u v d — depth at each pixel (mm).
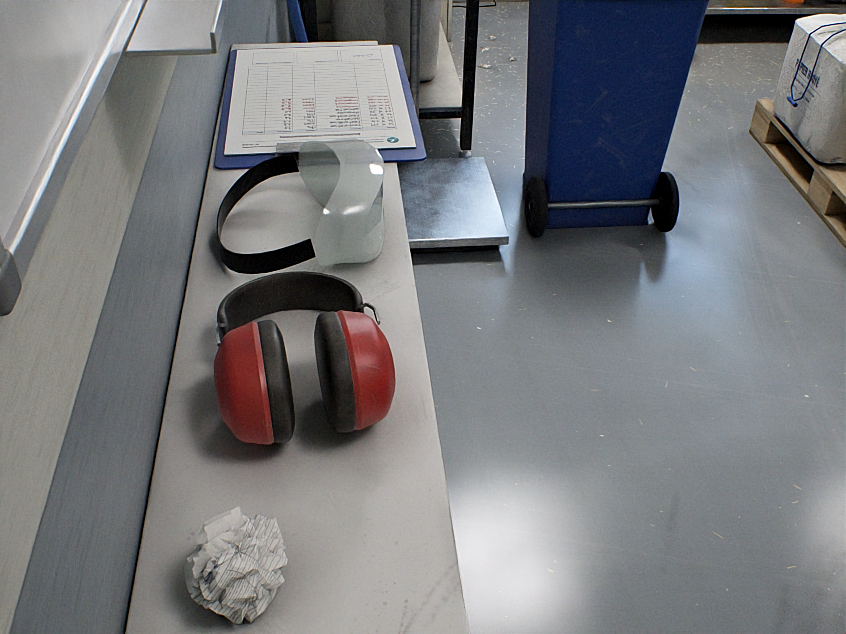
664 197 2891
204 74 969
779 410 2321
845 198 2916
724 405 2333
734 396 2361
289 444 639
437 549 569
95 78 449
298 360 710
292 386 686
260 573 510
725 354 2495
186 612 529
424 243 2786
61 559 419
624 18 2515
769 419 2294
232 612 504
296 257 769
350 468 622
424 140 3469
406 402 675
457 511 2042
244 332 613
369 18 3237
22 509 374
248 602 510
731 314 2640
